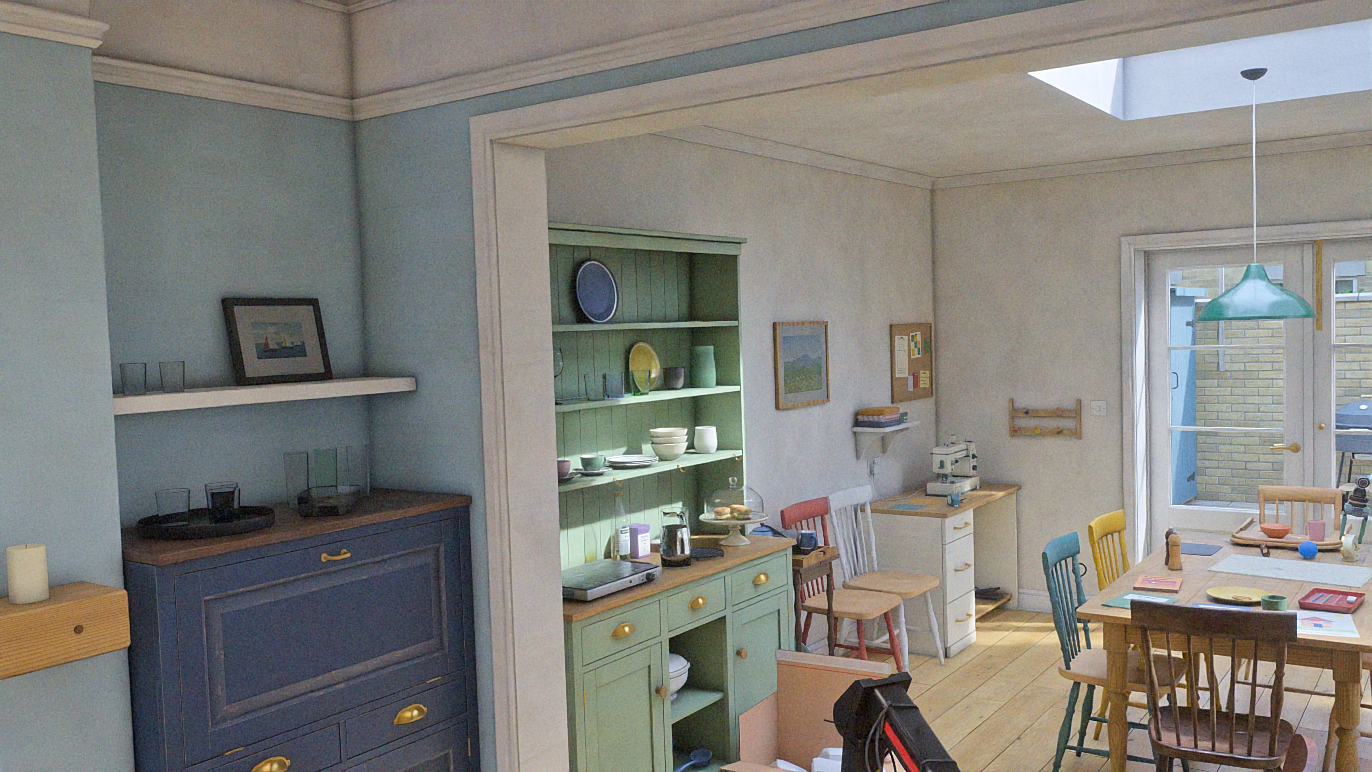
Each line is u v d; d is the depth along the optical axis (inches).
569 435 165.86
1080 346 258.21
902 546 236.62
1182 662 166.80
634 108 111.00
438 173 128.19
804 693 170.11
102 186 111.32
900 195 261.94
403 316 133.06
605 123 114.27
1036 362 264.24
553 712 131.10
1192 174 242.40
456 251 127.31
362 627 116.58
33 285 94.71
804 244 225.36
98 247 99.12
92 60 98.75
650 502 181.95
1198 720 143.54
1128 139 223.10
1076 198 256.66
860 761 67.89
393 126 132.00
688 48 107.13
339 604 114.23
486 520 126.15
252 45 124.74
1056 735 188.06
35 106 94.78
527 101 119.79
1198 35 85.93
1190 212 243.10
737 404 186.93
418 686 122.58
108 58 110.71
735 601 170.30
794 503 222.55
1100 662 169.23
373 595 117.71
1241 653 145.09
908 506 240.82
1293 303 157.99
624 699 149.11
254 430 125.14
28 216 94.36
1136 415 252.07
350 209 135.56
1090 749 163.20
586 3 114.40
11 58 93.23
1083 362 258.05
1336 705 139.48
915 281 268.98
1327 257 236.98
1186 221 243.67
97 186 99.03
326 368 129.75
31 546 91.23
